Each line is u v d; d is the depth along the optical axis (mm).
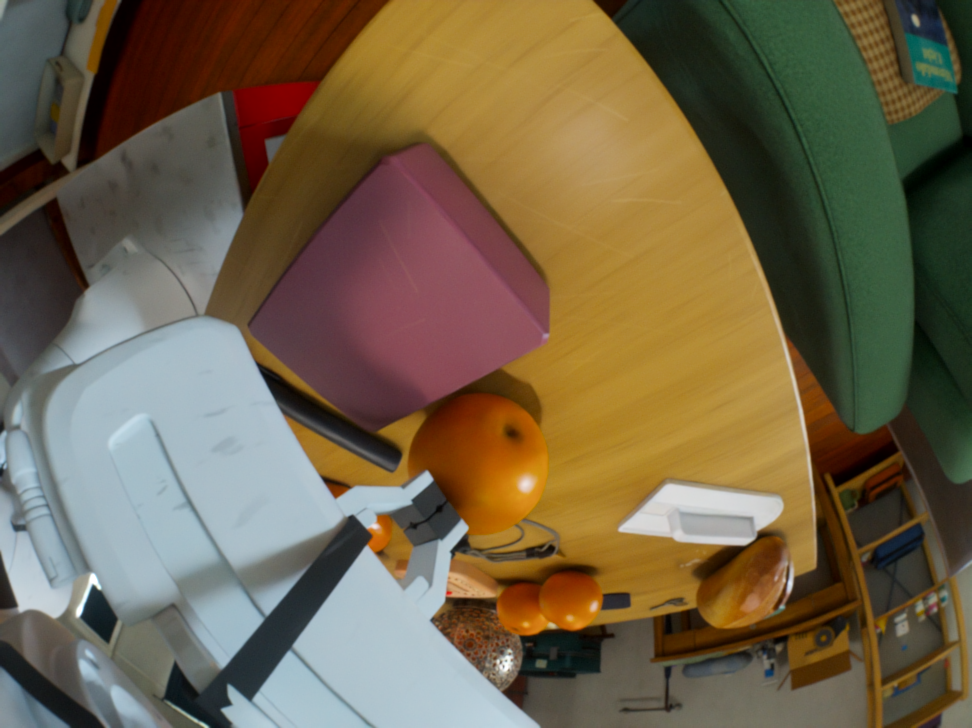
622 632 1895
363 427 166
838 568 1130
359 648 78
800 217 254
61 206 226
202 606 59
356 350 134
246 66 604
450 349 127
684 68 263
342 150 122
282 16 520
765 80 169
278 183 133
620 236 132
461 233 99
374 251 105
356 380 145
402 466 263
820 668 767
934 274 201
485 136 115
